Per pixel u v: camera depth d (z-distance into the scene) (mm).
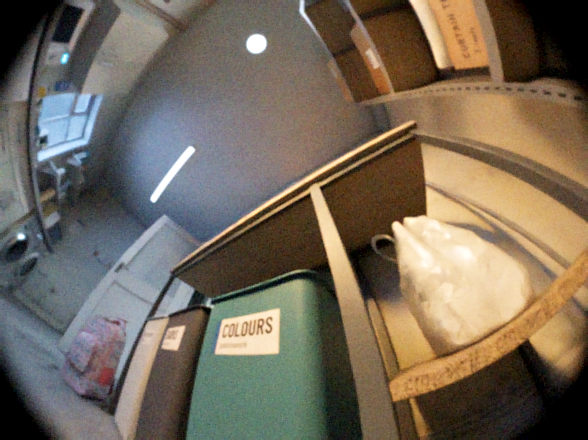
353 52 872
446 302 156
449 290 161
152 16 507
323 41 832
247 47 1179
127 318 988
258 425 115
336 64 936
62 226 1179
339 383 174
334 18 693
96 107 896
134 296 1156
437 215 594
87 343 317
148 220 2614
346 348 266
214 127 1736
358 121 1718
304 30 1072
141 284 1272
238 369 190
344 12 648
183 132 1729
